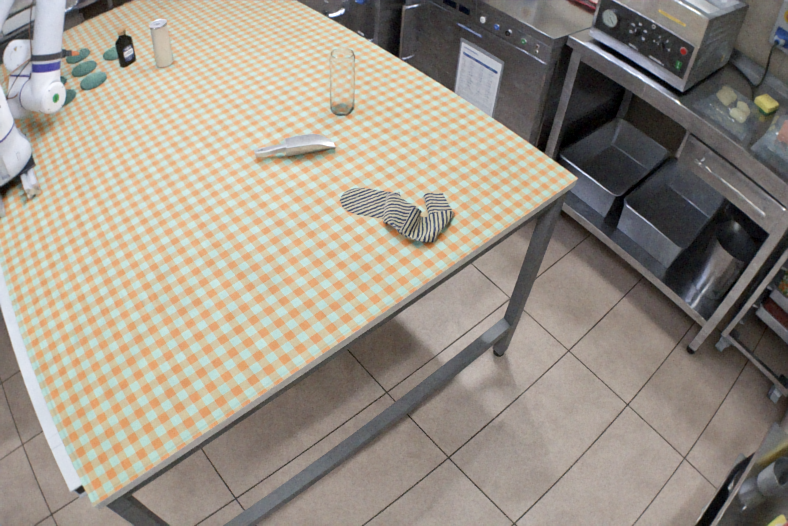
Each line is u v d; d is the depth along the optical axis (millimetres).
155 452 848
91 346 960
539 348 2035
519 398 1901
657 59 1601
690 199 2327
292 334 1023
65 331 973
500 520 1621
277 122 1417
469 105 1521
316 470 1472
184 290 1063
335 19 2469
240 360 979
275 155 1332
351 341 1077
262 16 1825
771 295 1725
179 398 918
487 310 2127
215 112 1436
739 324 2166
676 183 2352
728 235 1933
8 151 1142
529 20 1809
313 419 1799
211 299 1056
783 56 1712
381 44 2350
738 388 1959
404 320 2073
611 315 2152
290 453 1716
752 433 1829
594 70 2089
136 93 1494
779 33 1572
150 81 1536
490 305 2143
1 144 1111
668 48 1545
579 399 1909
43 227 1139
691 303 1963
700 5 1634
